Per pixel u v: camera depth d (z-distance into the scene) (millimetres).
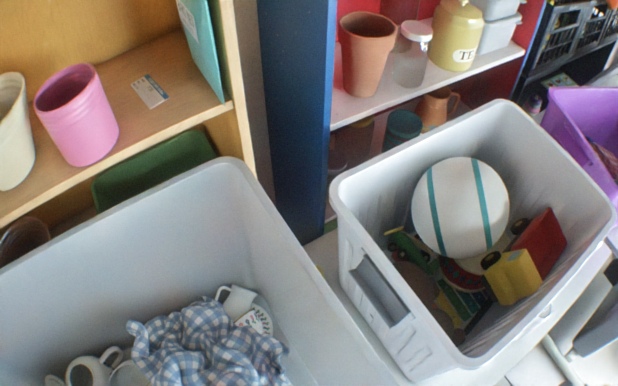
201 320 740
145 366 632
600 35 1352
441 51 908
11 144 432
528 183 887
